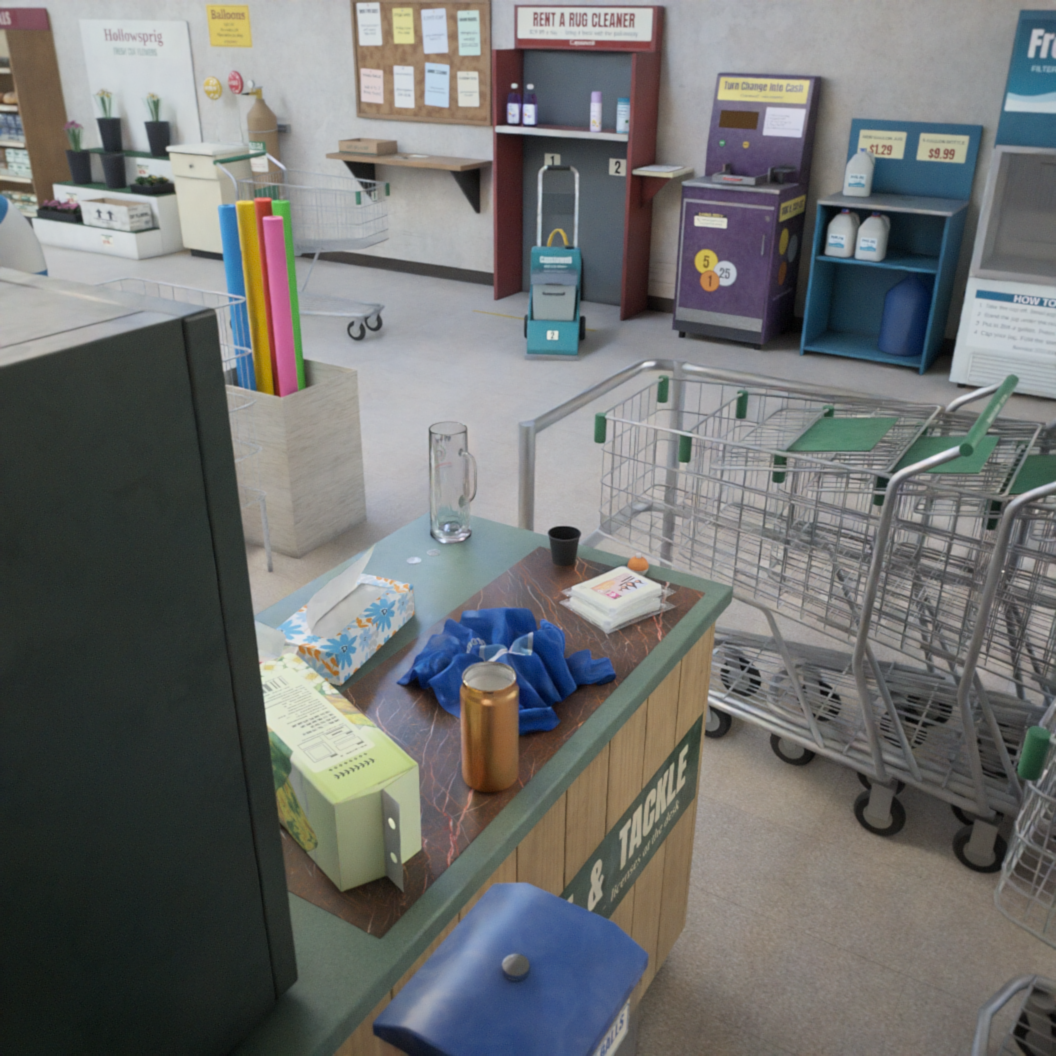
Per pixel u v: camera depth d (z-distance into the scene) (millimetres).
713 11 6302
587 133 6608
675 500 3258
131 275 8030
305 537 3866
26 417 653
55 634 709
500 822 1296
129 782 799
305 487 3800
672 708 1774
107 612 743
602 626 1709
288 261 3793
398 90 7610
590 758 1448
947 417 2646
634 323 6924
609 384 2896
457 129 7503
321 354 6206
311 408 3728
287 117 8247
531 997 813
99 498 714
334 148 8124
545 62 6946
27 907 743
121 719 778
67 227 8838
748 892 2406
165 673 805
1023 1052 2017
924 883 2438
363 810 1153
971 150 5827
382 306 6545
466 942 868
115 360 699
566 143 7083
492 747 1309
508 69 6896
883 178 6116
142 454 737
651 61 6453
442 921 1176
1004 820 2634
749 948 2261
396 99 7647
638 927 1904
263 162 8196
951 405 2632
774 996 2150
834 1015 2110
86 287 814
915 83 5886
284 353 3592
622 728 1587
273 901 994
